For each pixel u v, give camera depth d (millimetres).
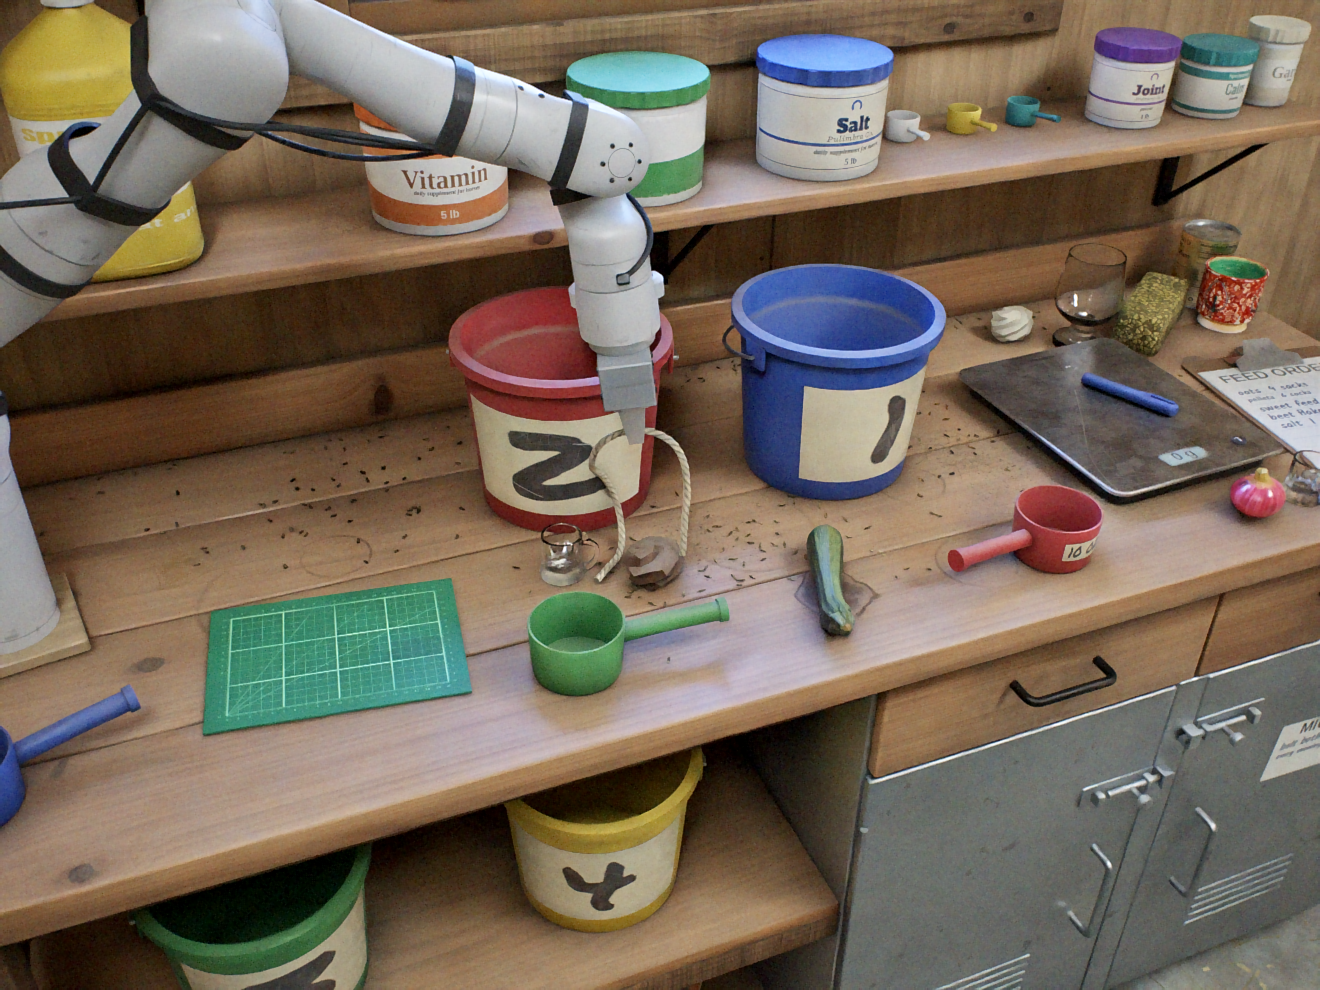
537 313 1461
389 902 1502
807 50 1456
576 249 1105
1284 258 2095
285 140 991
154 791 1081
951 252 1820
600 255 1096
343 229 1332
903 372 1375
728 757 1704
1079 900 1694
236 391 1493
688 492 1272
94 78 1115
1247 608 1474
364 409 1570
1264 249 2065
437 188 1289
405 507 1436
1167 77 1615
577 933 1470
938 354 1762
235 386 1490
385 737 1137
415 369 1568
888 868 1474
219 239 1306
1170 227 1931
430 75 961
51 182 913
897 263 1793
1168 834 1691
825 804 1493
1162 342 1775
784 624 1275
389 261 1290
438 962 1436
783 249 1707
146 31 872
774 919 1490
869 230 1745
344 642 1237
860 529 1413
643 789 1588
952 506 1454
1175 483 1453
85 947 1446
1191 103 1680
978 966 1683
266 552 1362
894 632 1267
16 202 894
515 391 1275
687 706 1175
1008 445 1565
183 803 1070
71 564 1340
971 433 1587
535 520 1389
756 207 1422
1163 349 1783
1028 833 1552
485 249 1323
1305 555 1409
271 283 1255
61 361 1417
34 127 1122
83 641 1219
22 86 1104
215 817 1058
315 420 1553
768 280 1493
